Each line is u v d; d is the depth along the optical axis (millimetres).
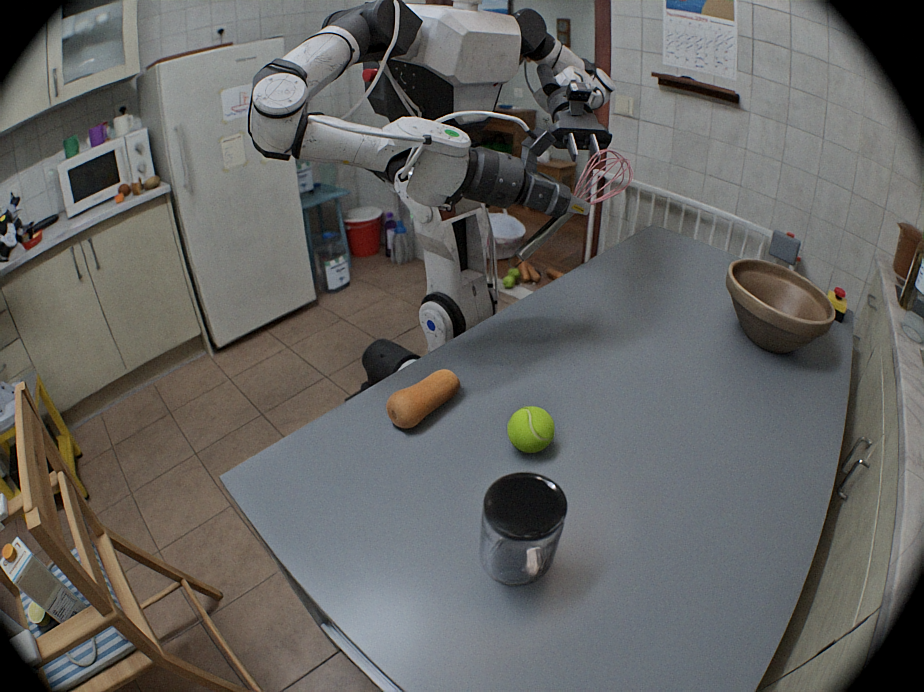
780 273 936
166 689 885
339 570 534
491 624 474
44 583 467
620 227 1853
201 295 1971
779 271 936
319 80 624
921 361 601
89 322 1603
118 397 1892
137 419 1807
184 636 1047
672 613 457
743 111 1268
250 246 2047
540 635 458
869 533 470
